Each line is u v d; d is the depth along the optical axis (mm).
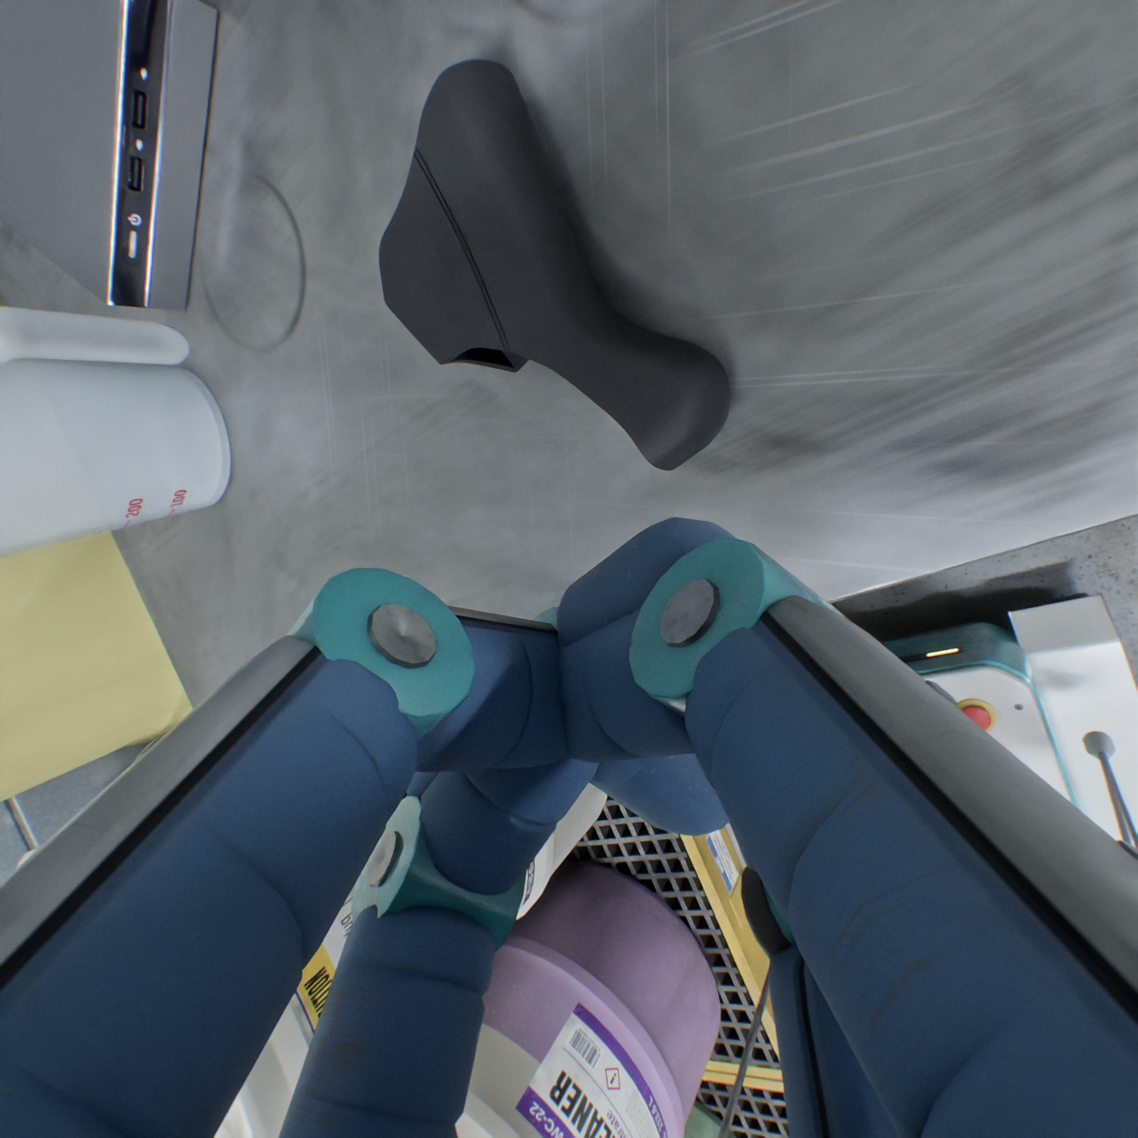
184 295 317
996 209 156
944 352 168
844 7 161
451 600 281
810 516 196
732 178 183
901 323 171
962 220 159
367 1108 56
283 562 335
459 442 257
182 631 407
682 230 193
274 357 299
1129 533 863
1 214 318
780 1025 69
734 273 189
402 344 259
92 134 266
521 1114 866
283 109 259
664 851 1221
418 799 74
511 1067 913
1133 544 864
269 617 355
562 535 243
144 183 276
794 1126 61
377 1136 55
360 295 263
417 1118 57
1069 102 145
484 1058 921
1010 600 952
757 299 188
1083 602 831
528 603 260
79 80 261
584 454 230
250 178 278
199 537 370
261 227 282
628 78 190
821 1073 61
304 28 244
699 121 184
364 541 300
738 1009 1219
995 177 154
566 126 203
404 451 273
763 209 181
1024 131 150
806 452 192
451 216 192
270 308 292
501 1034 954
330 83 244
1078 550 895
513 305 193
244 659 378
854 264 173
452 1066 60
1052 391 159
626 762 71
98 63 253
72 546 605
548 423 234
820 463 190
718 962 1229
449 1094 59
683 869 1210
